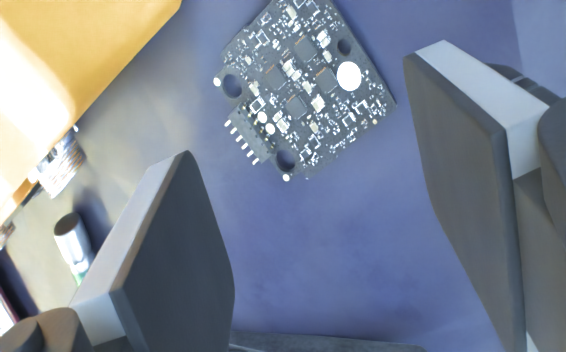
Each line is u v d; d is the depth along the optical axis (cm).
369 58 12.8
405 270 15.8
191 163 7.8
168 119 15.8
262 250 17.3
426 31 12.1
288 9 12.6
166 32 14.3
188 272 6.4
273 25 13.0
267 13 12.9
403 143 13.8
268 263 17.5
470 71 5.6
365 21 12.5
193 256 6.8
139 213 6.0
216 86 14.4
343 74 13.1
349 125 13.7
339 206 15.4
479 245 5.4
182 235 6.5
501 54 11.7
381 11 12.2
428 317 16.5
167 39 14.4
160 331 5.1
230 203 16.7
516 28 11.3
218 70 14.4
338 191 15.2
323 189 15.3
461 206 5.9
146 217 5.8
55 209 20.0
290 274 17.5
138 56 15.0
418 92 6.9
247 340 19.3
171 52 14.6
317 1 12.4
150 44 14.7
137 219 5.9
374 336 17.7
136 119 16.2
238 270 18.2
